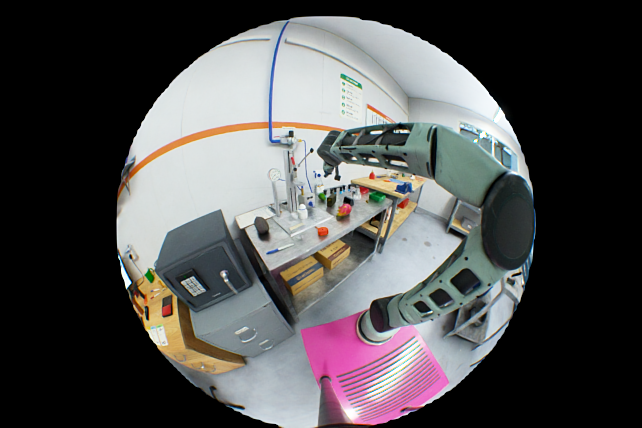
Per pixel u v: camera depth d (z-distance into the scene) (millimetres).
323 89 845
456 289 128
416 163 151
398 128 172
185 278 300
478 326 404
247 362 563
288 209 908
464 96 617
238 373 432
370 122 1430
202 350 258
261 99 610
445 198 2377
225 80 344
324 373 303
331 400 68
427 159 126
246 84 467
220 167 670
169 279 245
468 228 1800
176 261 269
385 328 307
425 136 115
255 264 1180
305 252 606
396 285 1312
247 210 942
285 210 957
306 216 838
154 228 398
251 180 871
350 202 1017
